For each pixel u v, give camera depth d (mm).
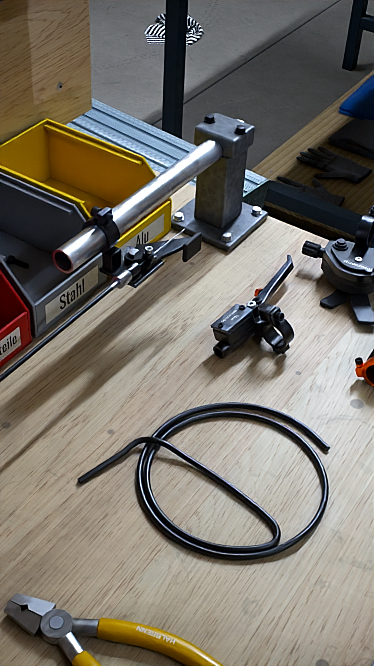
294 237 965
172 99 2355
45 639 603
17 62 913
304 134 2713
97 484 707
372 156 2606
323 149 2621
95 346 825
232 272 915
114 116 1596
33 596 631
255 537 676
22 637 608
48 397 775
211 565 656
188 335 841
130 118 1593
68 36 963
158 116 3004
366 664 604
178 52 2271
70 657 590
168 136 1552
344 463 734
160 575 648
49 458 725
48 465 719
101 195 994
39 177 1009
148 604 631
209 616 626
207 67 3291
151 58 3327
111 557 658
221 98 3118
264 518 686
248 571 654
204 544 665
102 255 794
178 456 732
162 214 935
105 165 965
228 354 816
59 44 956
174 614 626
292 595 641
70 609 625
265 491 709
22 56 915
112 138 1539
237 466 727
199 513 690
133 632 601
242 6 3723
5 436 740
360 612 633
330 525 687
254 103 3101
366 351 835
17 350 811
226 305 876
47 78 962
